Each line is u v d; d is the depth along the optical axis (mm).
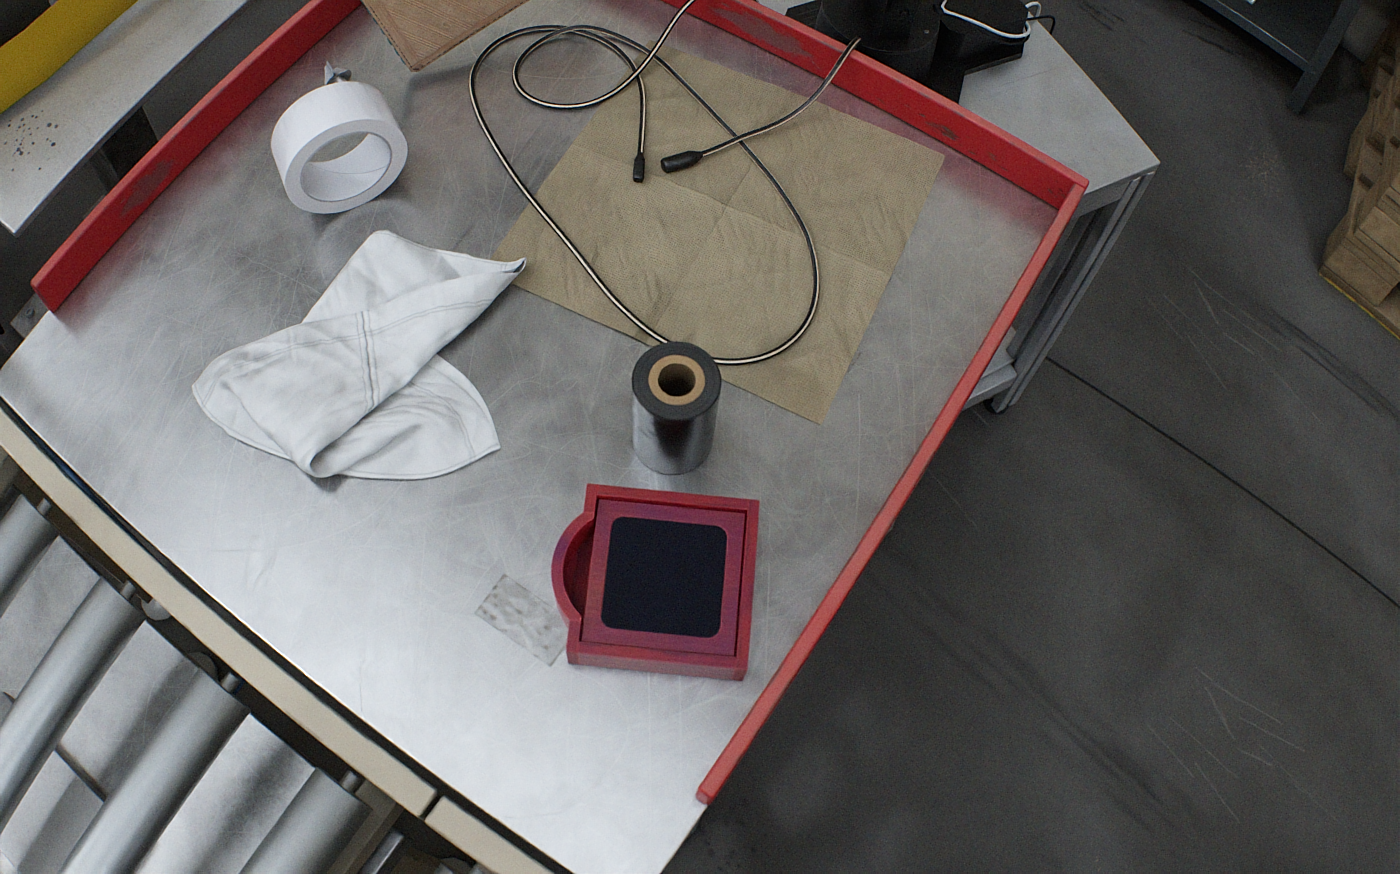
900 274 908
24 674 869
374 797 796
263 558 796
